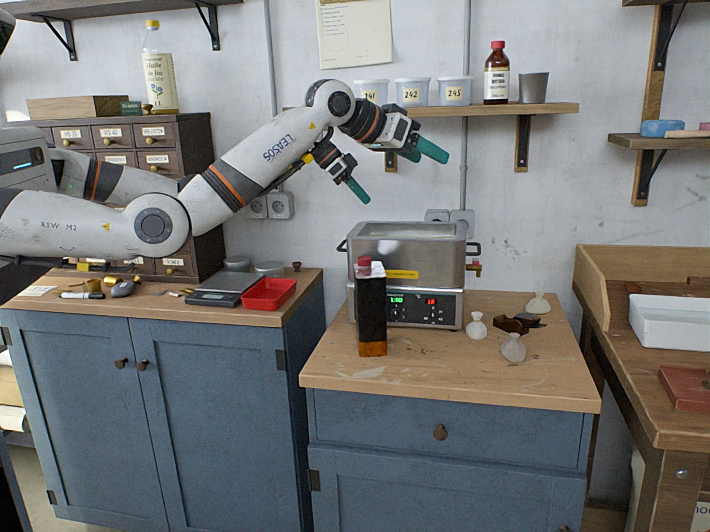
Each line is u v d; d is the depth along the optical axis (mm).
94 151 1406
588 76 1266
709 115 1233
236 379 1330
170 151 1355
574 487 1004
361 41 1361
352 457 1103
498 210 1419
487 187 1406
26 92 1637
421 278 1183
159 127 1339
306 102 744
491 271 1477
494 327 1234
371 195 1487
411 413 1060
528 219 1408
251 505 1460
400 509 1127
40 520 1767
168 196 679
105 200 1099
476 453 1055
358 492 1138
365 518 1157
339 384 1039
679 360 954
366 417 1088
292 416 1339
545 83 1158
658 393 853
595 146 1313
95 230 646
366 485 1127
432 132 1394
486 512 1078
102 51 1535
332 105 715
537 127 1330
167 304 1324
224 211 699
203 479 1471
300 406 1398
